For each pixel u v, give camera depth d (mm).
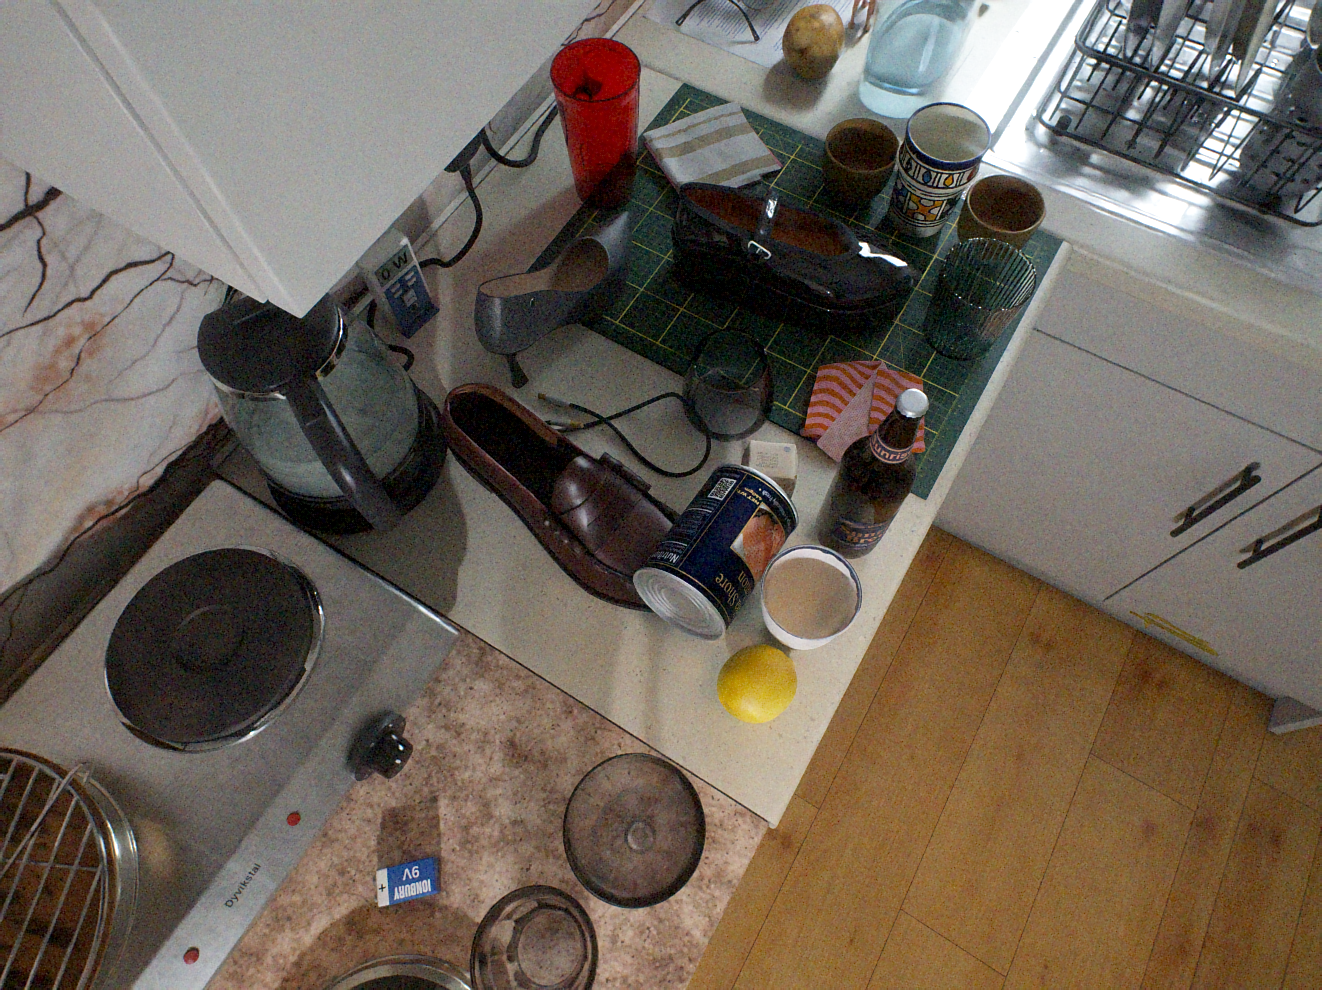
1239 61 923
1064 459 1271
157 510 785
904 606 1690
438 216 939
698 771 694
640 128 1001
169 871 617
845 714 1602
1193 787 1543
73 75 264
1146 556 1355
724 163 961
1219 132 993
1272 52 1049
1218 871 1486
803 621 741
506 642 742
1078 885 1478
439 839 677
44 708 667
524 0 374
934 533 1756
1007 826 1518
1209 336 966
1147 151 985
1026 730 1587
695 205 806
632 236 929
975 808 1531
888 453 605
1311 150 868
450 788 693
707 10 1085
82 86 267
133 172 306
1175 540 1285
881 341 867
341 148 321
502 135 971
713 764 696
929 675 1632
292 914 656
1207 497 1175
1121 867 1489
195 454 792
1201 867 1489
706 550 637
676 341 870
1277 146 859
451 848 674
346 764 661
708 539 643
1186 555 1300
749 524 655
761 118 1002
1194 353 995
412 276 837
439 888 657
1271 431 1031
